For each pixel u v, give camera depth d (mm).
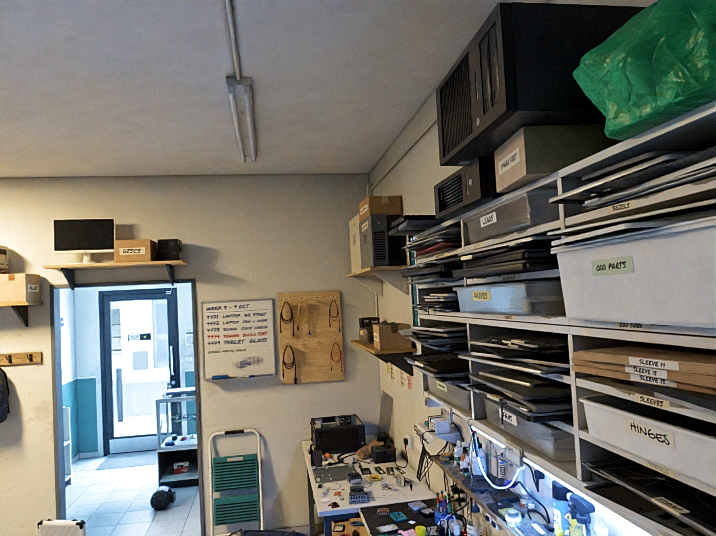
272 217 4344
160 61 2250
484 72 1031
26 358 3950
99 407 6807
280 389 4279
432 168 2821
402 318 3595
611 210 856
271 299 4290
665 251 679
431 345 1625
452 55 2339
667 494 753
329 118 3081
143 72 2346
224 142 3435
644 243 717
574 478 991
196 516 4709
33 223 4028
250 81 2454
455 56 2350
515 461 1219
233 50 2148
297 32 2068
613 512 885
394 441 3992
